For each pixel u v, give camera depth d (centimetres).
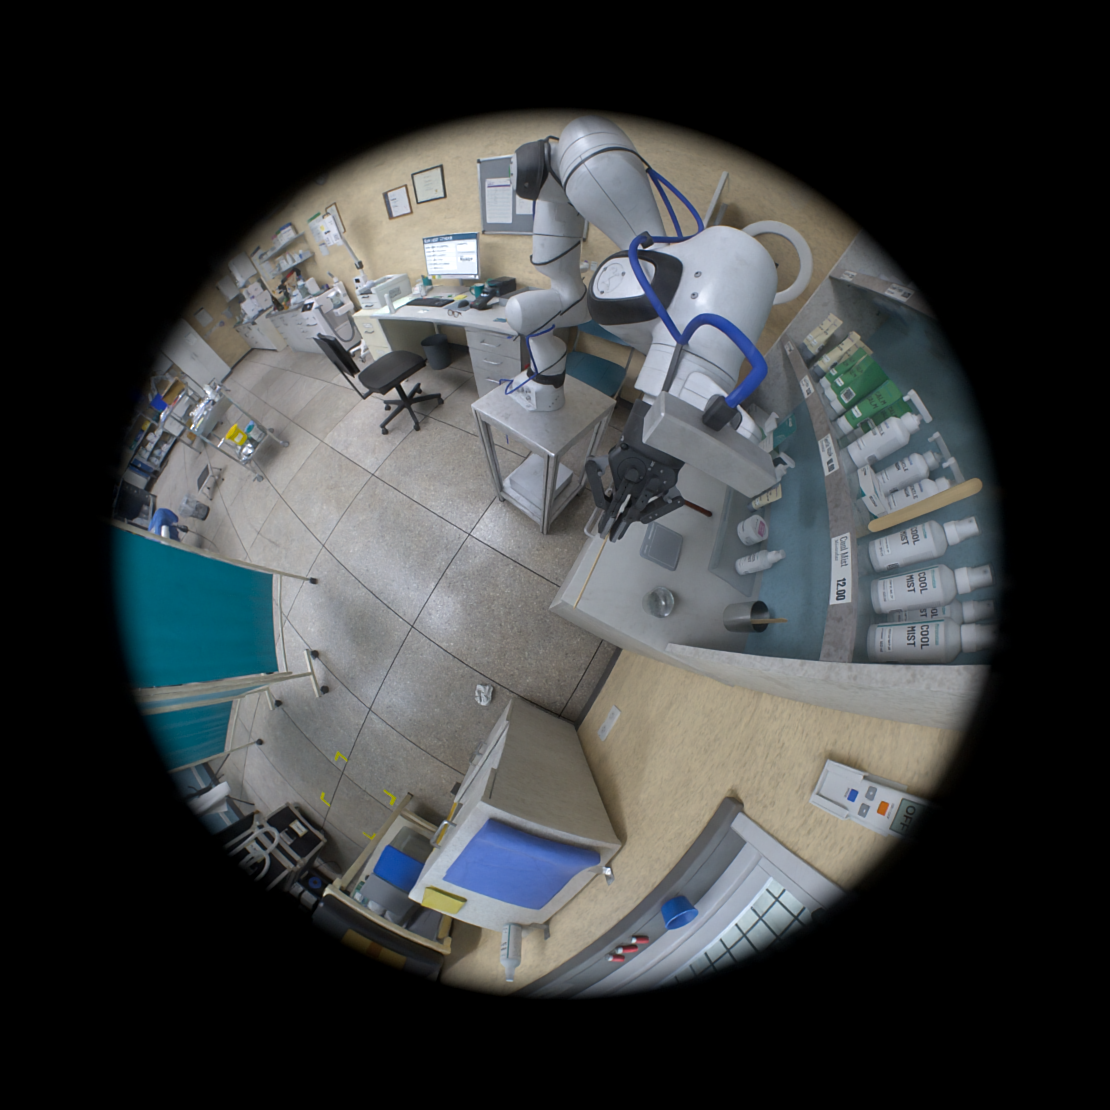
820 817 10.0
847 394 20.3
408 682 111.4
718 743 36.5
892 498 15.5
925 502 8.2
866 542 22.8
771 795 18.8
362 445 149.6
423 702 109.4
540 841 30.1
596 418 75.1
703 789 31.0
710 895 13.6
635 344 20.2
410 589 125.9
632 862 27.5
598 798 51.6
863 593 21.1
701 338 12.1
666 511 26.2
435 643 119.6
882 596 11.9
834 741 15.8
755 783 22.9
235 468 132.1
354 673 107.6
